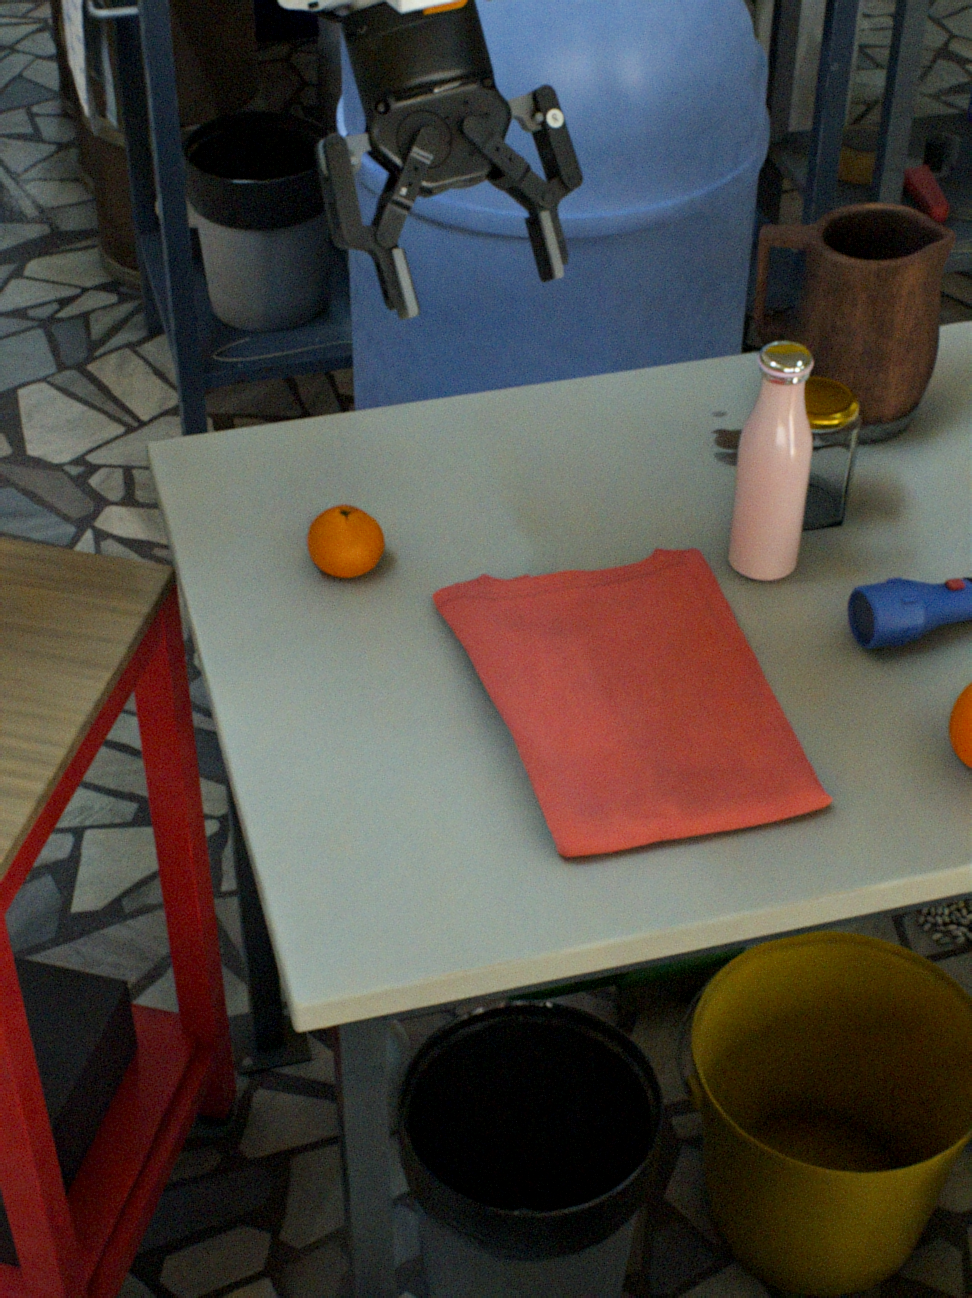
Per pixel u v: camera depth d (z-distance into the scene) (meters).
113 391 3.198
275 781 1.477
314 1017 1.335
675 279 2.199
